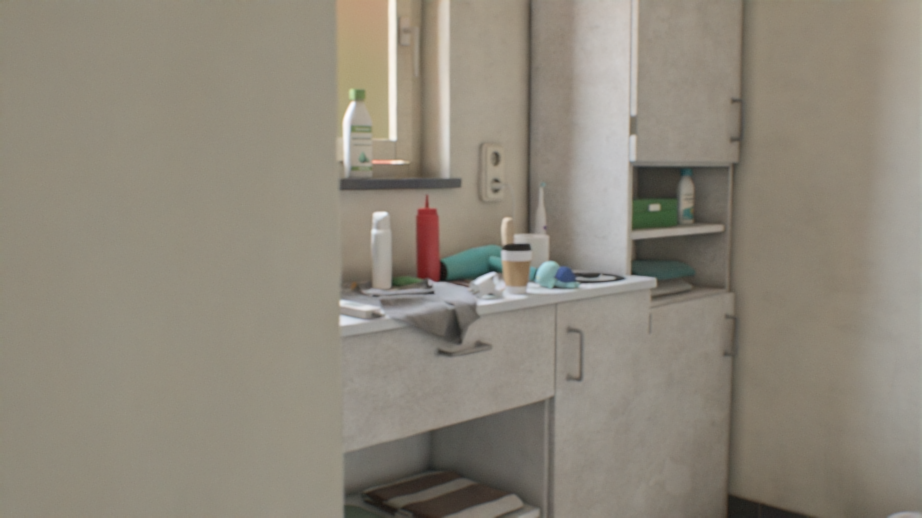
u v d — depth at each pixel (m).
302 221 0.761
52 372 0.623
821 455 2.482
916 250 2.264
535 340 1.916
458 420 1.770
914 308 2.277
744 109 2.510
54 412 0.626
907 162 2.264
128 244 0.655
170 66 0.668
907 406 2.306
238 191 0.716
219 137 0.701
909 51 2.240
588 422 2.070
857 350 2.390
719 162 2.550
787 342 2.532
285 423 0.763
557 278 2.002
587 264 2.355
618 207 2.272
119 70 0.641
